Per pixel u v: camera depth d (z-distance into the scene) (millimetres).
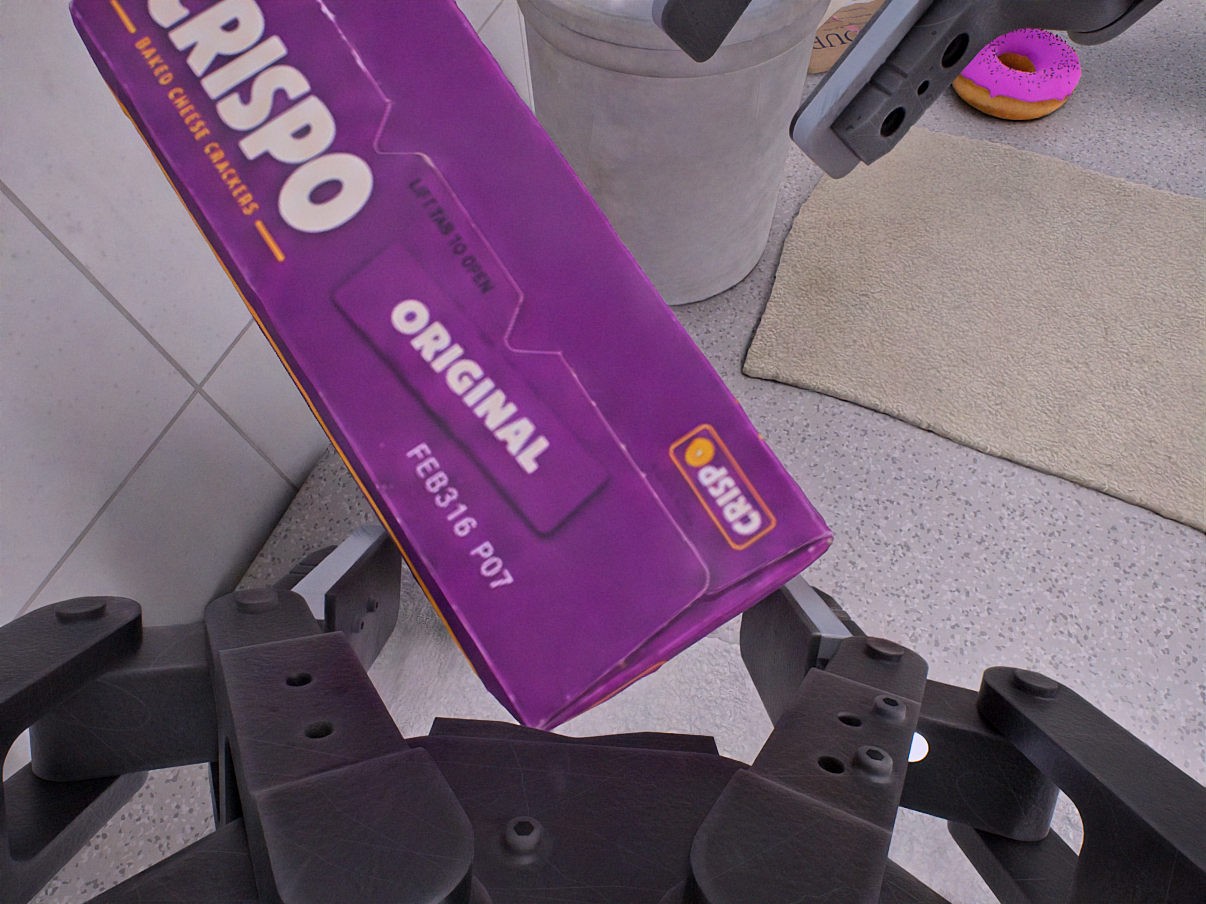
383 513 118
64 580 305
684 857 56
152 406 321
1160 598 388
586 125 385
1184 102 597
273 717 59
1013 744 85
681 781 66
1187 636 377
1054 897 81
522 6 362
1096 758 76
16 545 279
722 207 424
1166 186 547
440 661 371
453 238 118
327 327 117
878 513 415
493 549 113
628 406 116
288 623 86
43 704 71
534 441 114
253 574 402
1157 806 69
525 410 115
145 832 339
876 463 431
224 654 68
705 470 115
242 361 367
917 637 379
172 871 50
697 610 113
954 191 540
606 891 52
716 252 457
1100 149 570
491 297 117
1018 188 539
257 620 86
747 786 53
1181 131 579
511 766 65
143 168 282
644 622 111
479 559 113
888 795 58
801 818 50
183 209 306
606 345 117
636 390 116
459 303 117
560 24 344
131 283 292
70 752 81
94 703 81
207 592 395
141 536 338
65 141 251
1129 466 421
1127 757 77
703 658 369
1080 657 373
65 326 271
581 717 356
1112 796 70
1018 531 408
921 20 134
